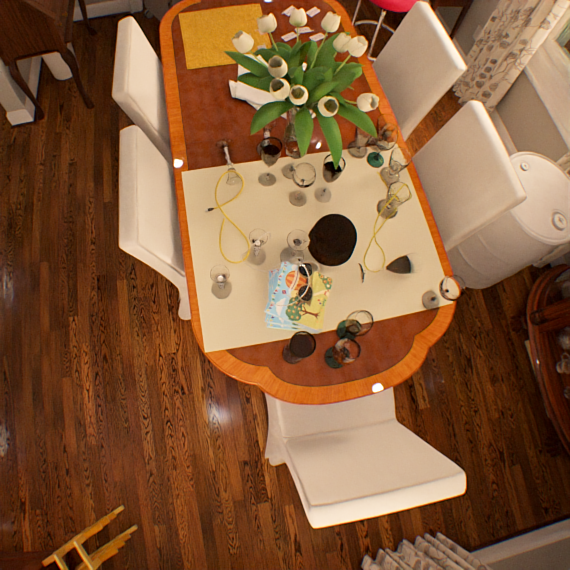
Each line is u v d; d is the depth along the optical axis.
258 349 1.354
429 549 1.531
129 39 1.632
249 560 1.671
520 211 1.589
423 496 0.972
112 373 2.035
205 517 1.757
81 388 2.001
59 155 2.565
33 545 1.675
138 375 2.033
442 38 1.659
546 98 2.046
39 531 1.704
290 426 1.498
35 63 2.775
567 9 1.824
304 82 1.301
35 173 2.513
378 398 1.531
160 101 1.839
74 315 2.155
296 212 1.553
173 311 2.168
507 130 2.485
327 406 1.523
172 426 1.934
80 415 1.946
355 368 1.325
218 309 1.408
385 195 1.583
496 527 1.685
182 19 1.986
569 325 1.689
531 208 1.595
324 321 1.389
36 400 1.969
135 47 1.657
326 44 1.425
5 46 2.130
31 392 1.985
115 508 1.766
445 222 1.689
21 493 1.775
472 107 1.506
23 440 1.884
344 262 1.468
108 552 1.407
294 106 1.415
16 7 1.923
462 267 2.059
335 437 1.421
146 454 1.877
